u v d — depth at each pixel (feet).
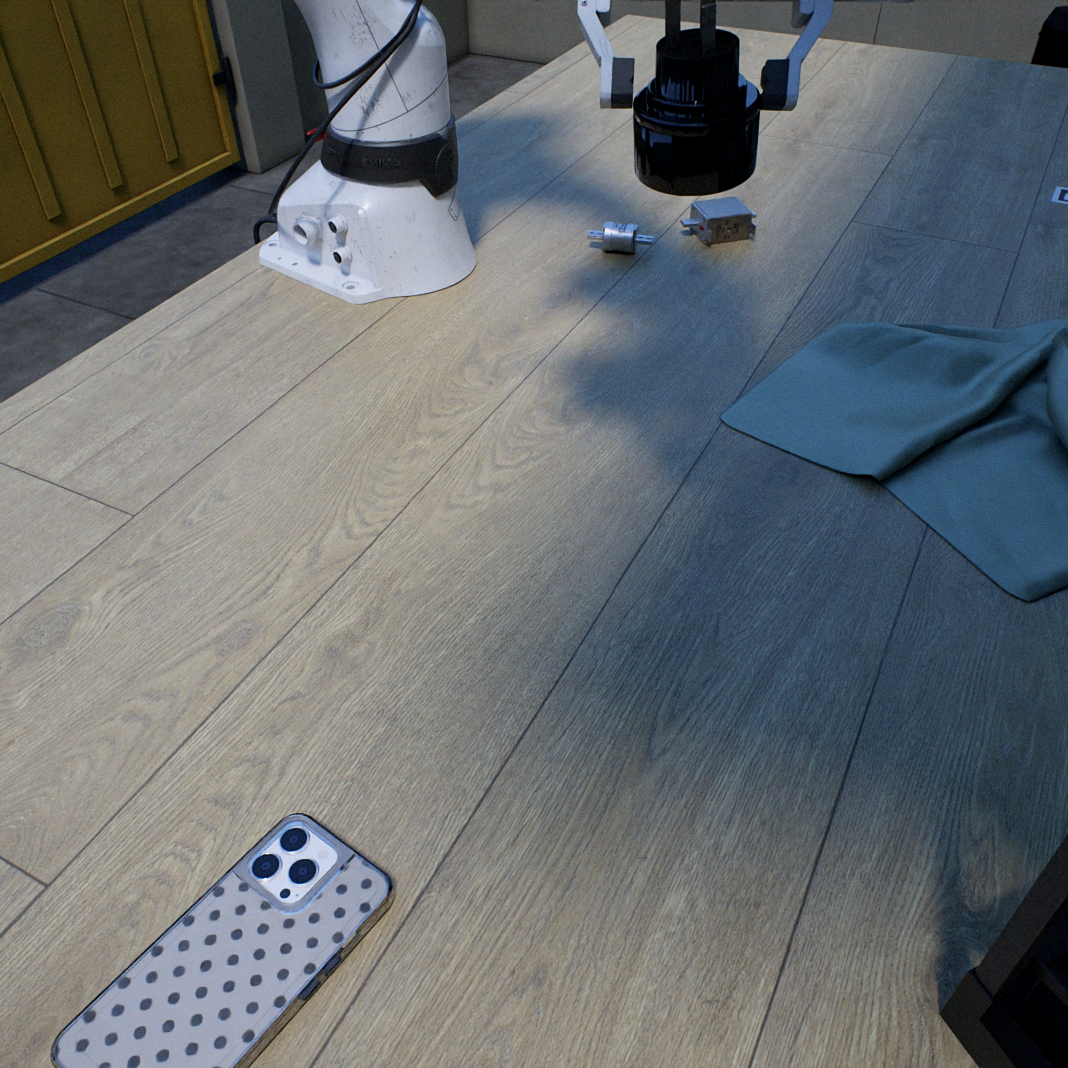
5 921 1.545
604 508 2.274
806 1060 1.375
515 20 12.574
